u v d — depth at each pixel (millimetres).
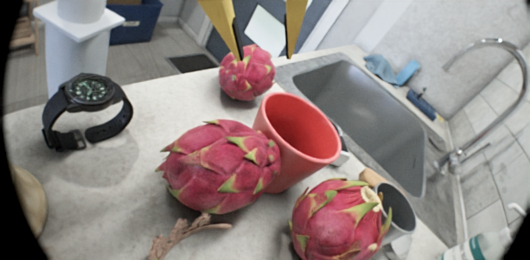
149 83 328
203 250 213
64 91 187
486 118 780
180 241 209
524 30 841
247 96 366
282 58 628
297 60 672
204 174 187
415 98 981
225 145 193
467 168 663
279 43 1796
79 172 202
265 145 211
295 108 320
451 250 344
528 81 462
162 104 314
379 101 916
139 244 189
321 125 314
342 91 982
